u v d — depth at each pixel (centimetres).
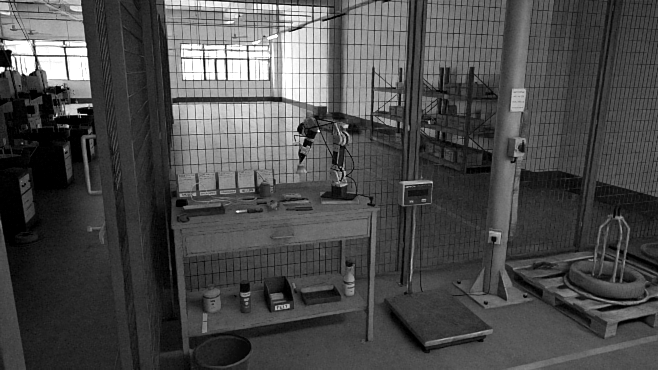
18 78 913.6
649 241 433.5
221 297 308.7
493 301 352.6
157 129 294.7
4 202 475.1
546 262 385.7
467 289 371.5
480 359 284.7
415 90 344.9
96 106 171.3
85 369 271.4
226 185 302.5
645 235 505.3
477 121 795.7
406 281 381.9
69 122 835.3
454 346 297.9
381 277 396.1
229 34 2398.4
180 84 2389.7
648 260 389.6
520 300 354.6
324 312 290.9
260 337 305.6
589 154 413.9
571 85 670.1
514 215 358.5
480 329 297.5
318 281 333.5
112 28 168.9
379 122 1319.5
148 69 285.1
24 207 485.7
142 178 248.7
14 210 479.7
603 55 393.5
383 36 1257.7
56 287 372.1
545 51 657.9
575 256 412.0
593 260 348.5
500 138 336.7
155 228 330.5
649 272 372.7
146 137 300.7
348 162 887.9
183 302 256.3
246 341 255.4
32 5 2106.3
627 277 352.7
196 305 297.9
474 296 360.1
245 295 285.9
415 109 348.5
